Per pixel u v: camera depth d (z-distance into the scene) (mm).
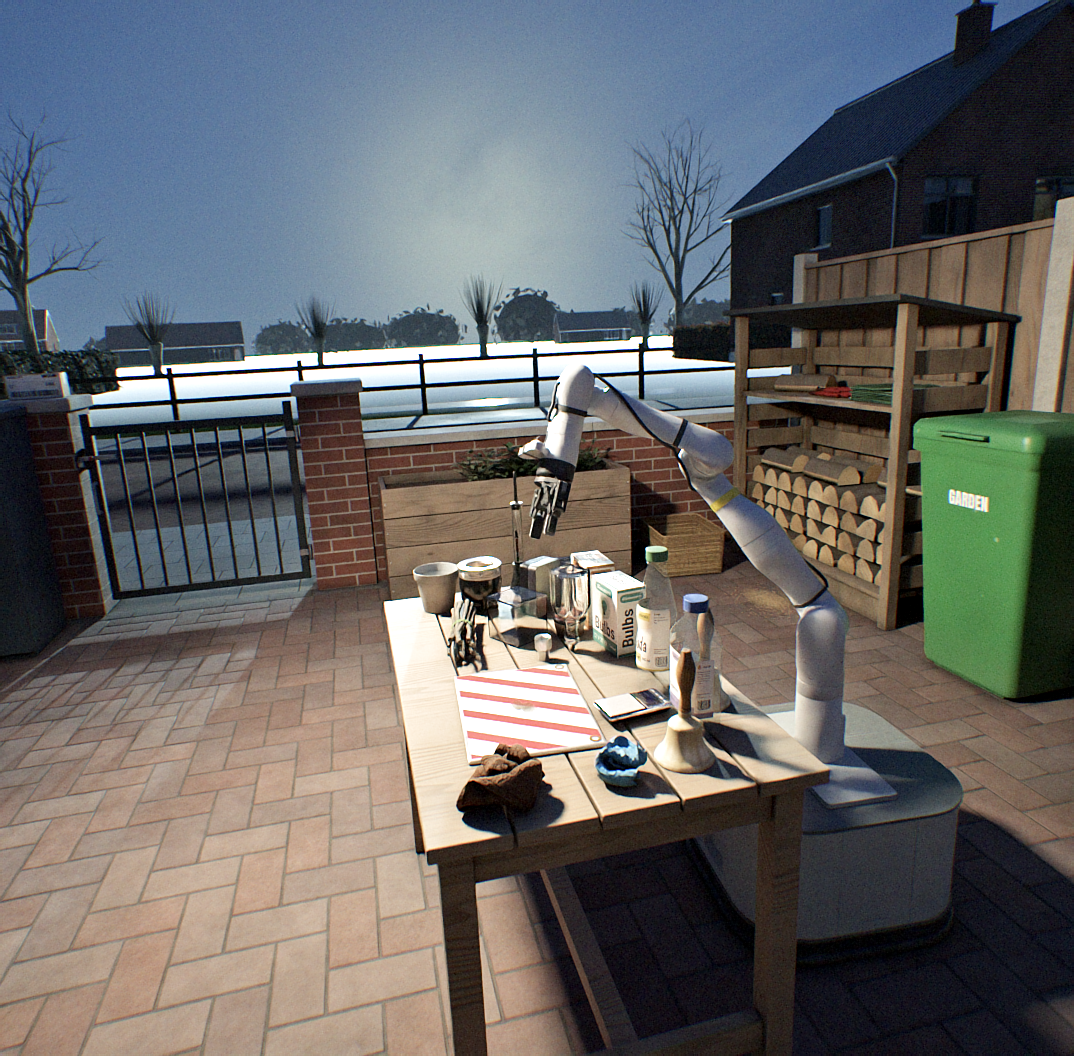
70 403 3334
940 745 2132
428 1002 1379
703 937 1496
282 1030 1337
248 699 2631
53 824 1969
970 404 2828
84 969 1498
